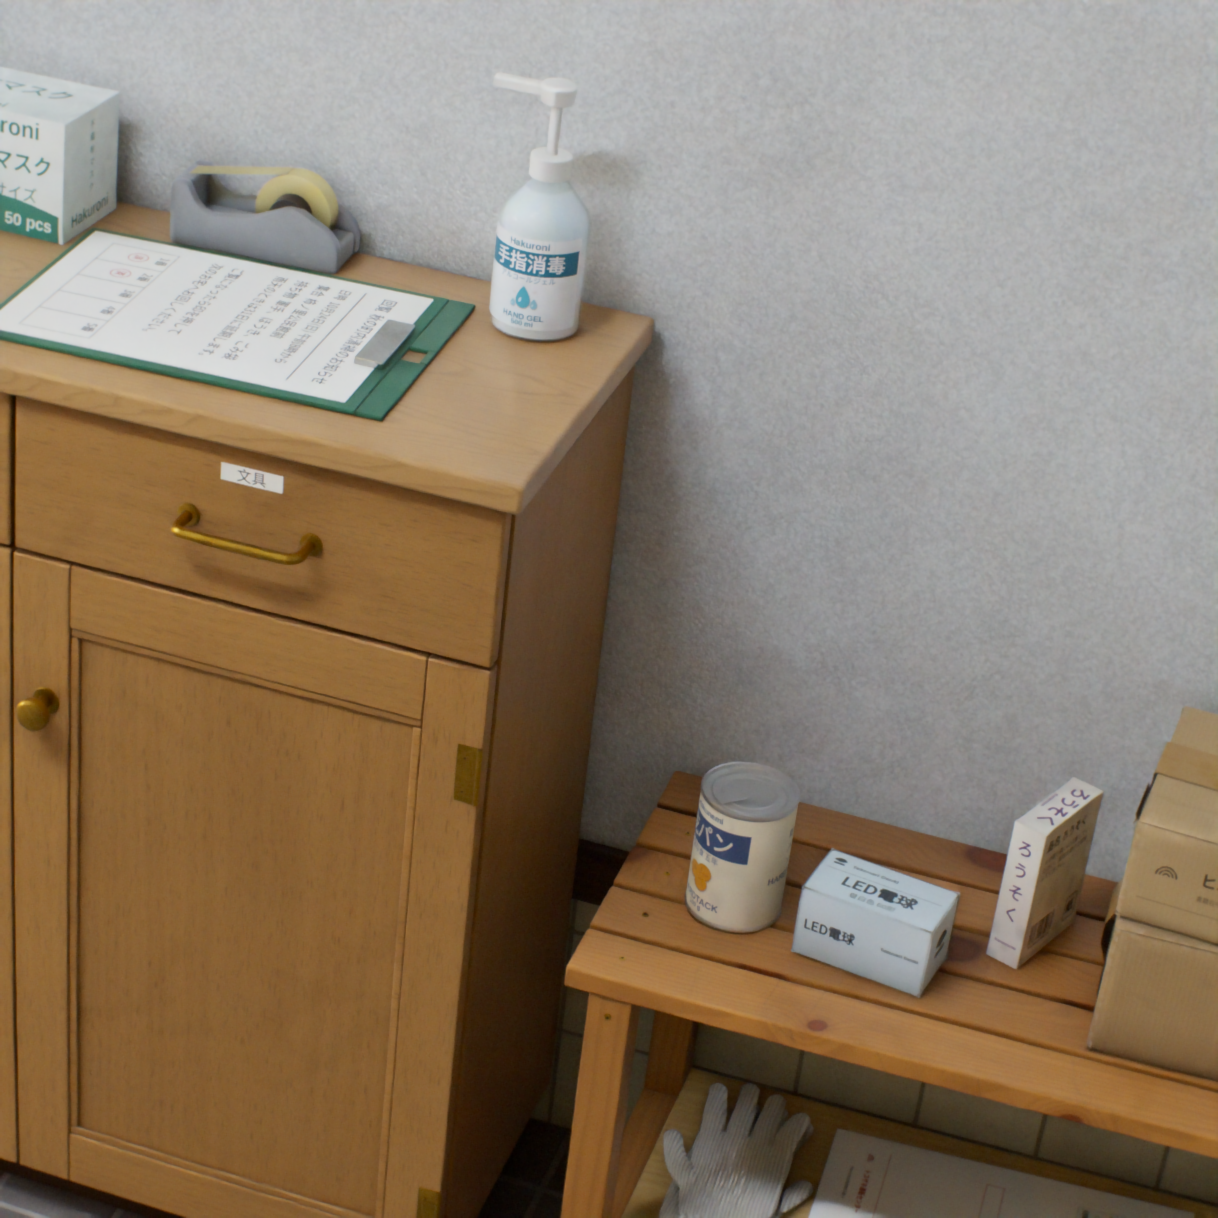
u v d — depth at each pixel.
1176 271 2.160
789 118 2.197
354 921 2.250
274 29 2.291
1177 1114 2.124
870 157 2.192
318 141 2.325
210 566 2.129
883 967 2.221
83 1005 2.379
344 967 2.274
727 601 2.407
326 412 2.076
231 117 2.338
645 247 2.283
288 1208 2.407
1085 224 2.165
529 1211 2.607
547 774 2.357
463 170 2.299
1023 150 2.153
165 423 2.069
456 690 2.114
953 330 2.237
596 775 2.526
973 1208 2.459
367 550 2.082
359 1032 2.301
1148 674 2.321
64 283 2.216
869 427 2.296
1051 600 2.317
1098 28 2.092
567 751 2.412
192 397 2.074
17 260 2.258
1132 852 2.105
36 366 2.093
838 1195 2.457
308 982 2.293
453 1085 2.297
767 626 2.407
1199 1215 2.491
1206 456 2.221
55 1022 2.390
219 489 2.096
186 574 2.139
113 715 2.229
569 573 2.263
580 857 2.557
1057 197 2.162
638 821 2.535
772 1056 2.602
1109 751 2.364
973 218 2.190
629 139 2.244
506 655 2.125
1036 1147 2.564
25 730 2.255
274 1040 2.332
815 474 2.329
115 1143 2.437
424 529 2.059
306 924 2.266
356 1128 2.350
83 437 2.111
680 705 2.468
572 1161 2.302
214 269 2.269
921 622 2.362
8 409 2.120
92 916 2.331
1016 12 2.105
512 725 2.196
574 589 2.294
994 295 2.213
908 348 2.255
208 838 2.256
